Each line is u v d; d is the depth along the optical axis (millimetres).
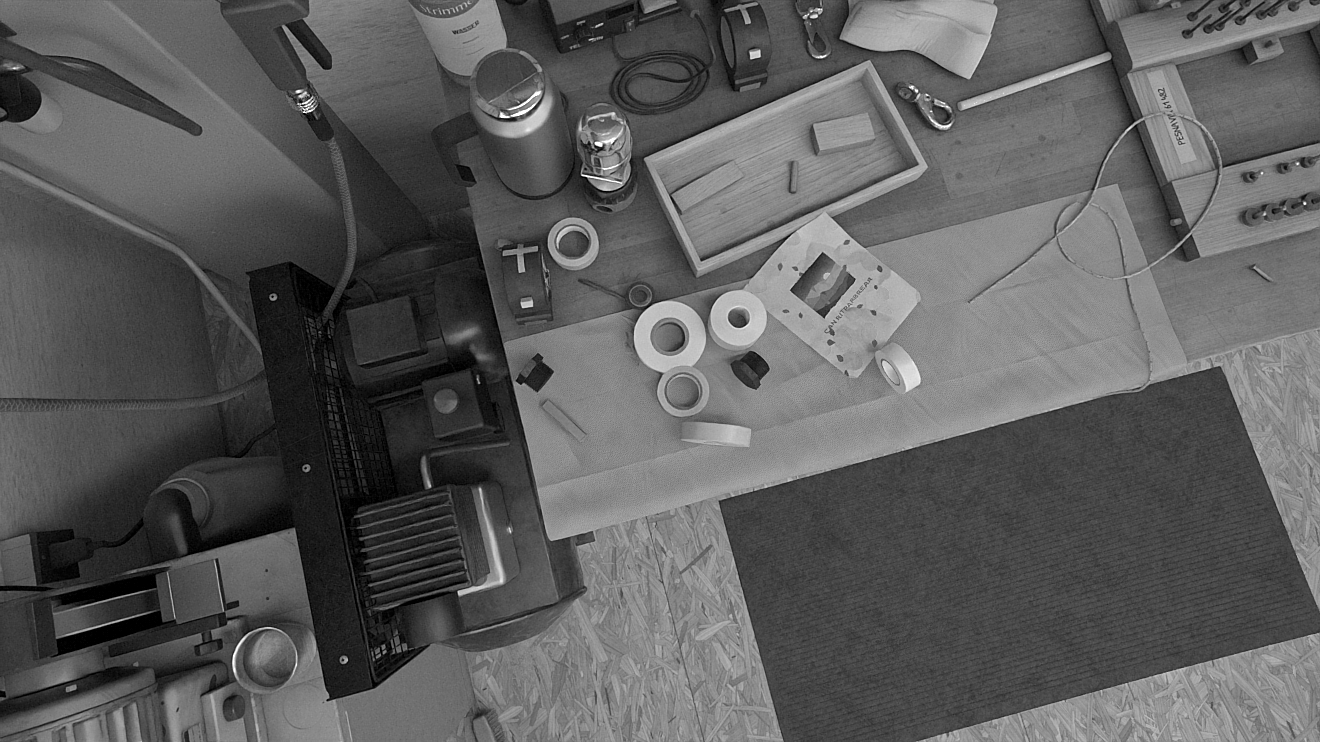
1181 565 1775
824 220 938
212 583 865
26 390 1266
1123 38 968
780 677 1736
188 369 1748
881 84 957
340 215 1297
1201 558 1777
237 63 986
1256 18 971
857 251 957
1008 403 929
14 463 1206
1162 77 975
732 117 987
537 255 877
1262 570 1773
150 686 857
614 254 960
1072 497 1797
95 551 1324
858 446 922
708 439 850
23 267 1331
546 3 922
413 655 1150
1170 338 943
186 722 907
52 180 981
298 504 1011
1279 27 972
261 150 1037
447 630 961
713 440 848
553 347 940
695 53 1000
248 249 1333
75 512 1302
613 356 939
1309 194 940
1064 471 1806
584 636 1754
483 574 1068
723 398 931
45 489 1252
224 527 1155
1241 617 1757
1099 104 991
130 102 722
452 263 1323
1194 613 1759
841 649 1745
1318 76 996
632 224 965
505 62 777
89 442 1377
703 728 1724
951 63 976
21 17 717
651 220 966
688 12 866
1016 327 946
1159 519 1789
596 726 1725
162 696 895
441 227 1898
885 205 970
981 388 934
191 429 1699
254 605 1050
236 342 1854
